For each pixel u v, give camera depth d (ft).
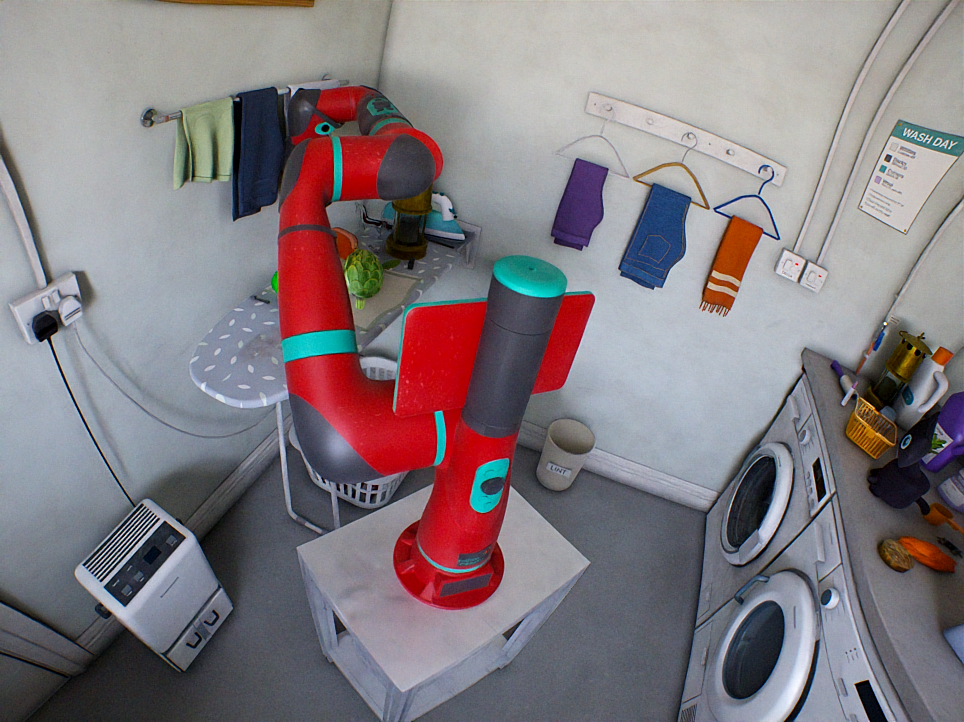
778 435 5.013
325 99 3.112
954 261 3.615
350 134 5.101
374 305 3.989
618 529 6.101
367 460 2.068
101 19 1.940
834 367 4.508
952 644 1.960
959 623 2.096
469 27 4.473
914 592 2.223
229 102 2.966
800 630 2.672
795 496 4.009
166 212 3.122
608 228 5.135
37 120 1.857
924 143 3.273
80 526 2.931
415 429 2.141
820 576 2.897
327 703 3.647
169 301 3.505
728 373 5.423
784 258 4.421
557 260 5.543
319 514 5.516
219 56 2.870
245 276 4.387
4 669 2.592
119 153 2.447
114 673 3.216
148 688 3.203
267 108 3.362
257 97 3.197
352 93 3.167
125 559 2.834
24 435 2.314
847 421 3.773
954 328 3.897
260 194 3.752
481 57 4.623
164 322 3.522
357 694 3.814
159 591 2.852
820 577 2.890
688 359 5.541
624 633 4.826
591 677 4.325
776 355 5.063
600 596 5.230
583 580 5.395
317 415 2.026
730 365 5.364
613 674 4.364
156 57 2.353
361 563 2.761
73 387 2.678
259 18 3.015
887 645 1.956
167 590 2.954
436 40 4.663
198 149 2.883
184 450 4.243
